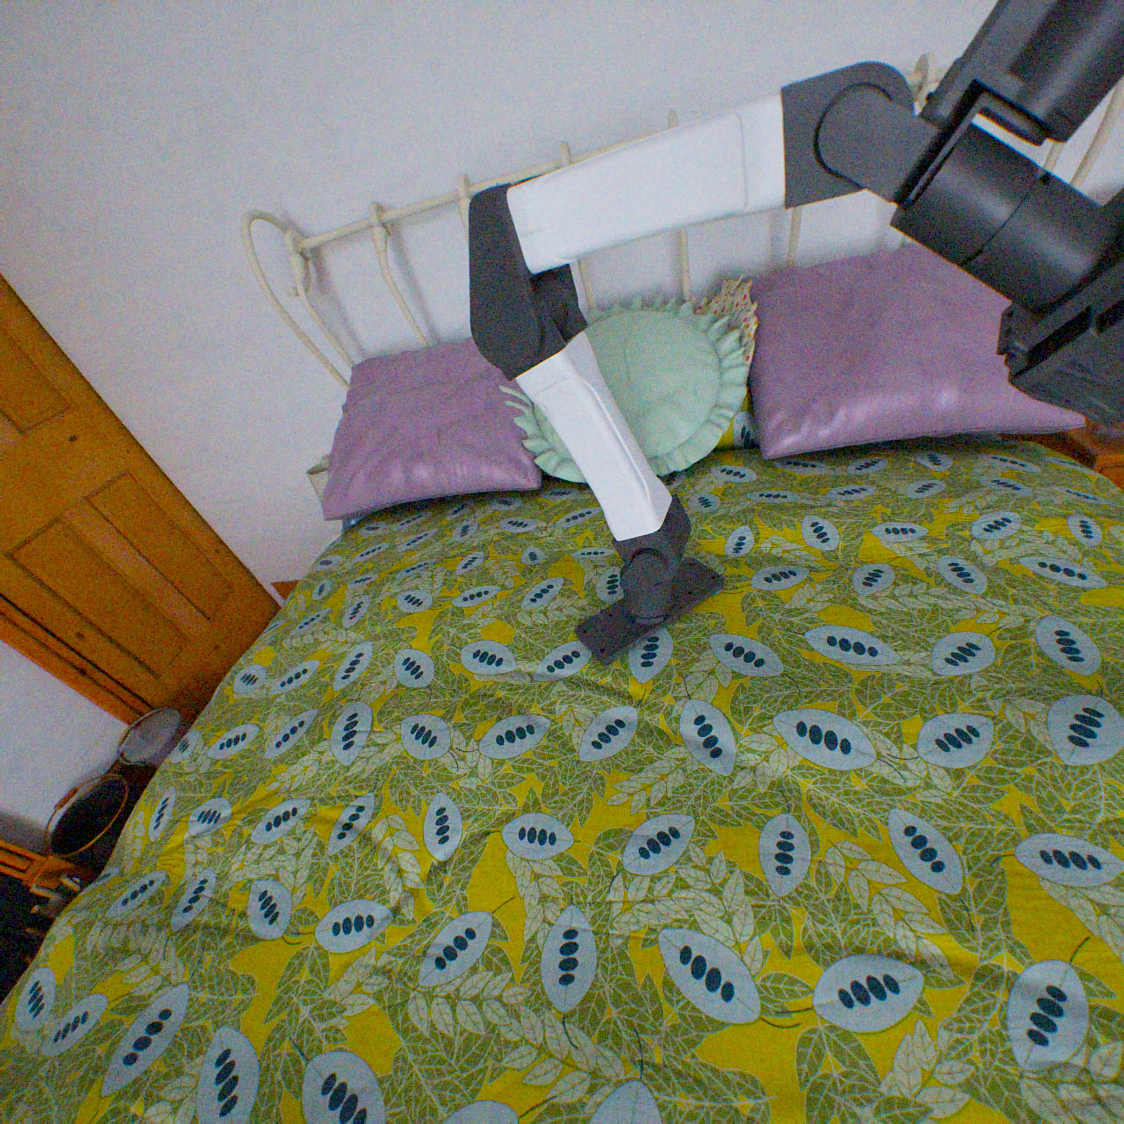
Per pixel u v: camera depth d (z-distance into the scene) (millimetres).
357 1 805
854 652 499
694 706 499
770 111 238
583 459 458
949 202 239
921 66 701
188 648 1744
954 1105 259
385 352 1286
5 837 1181
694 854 399
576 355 401
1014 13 189
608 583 666
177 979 421
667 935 365
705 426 835
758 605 580
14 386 1268
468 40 832
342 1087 335
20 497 1275
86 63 893
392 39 840
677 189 284
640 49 814
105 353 1379
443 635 672
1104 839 332
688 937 360
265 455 1582
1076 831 341
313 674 695
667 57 817
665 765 466
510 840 450
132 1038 385
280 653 759
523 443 907
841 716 444
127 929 476
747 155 256
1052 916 309
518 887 419
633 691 535
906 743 415
